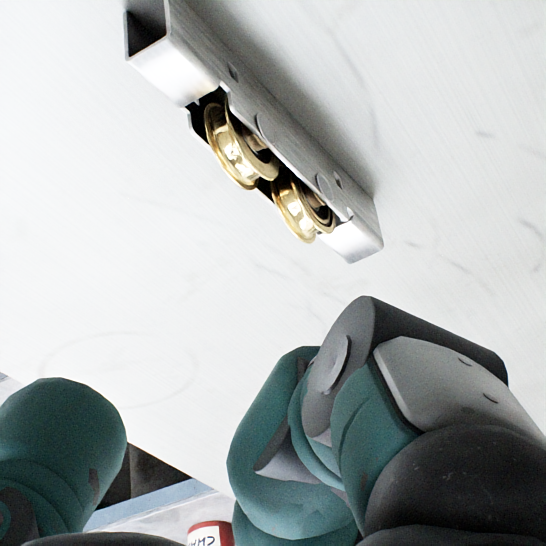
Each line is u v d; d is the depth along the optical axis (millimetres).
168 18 273
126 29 281
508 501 102
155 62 275
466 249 413
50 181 345
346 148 351
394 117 340
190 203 365
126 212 365
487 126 350
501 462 105
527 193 386
